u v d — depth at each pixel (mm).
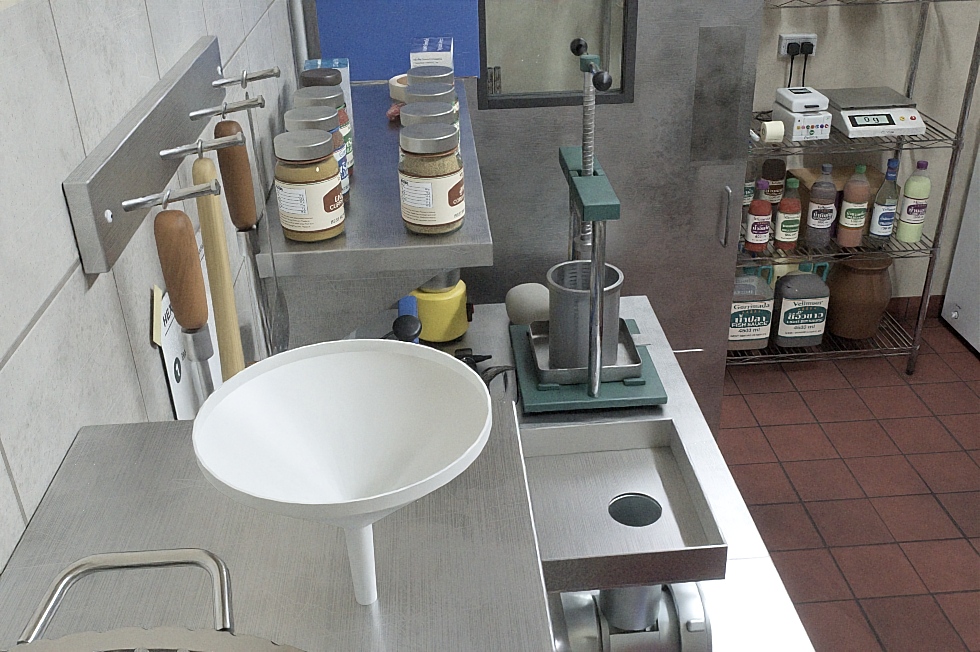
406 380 437
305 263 1095
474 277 2219
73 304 572
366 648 413
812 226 3217
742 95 2056
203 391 692
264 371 430
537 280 2233
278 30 1416
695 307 2295
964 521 2760
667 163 2118
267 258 1089
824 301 3342
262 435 415
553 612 906
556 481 969
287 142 1069
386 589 443
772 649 1230
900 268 3729
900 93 3394
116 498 508
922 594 2512
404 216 1120
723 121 2080
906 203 3212
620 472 977
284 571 456
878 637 2388
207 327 670
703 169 2130
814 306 3345
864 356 3411
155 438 557
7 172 494
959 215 3637
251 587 447
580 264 1806
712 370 2384
